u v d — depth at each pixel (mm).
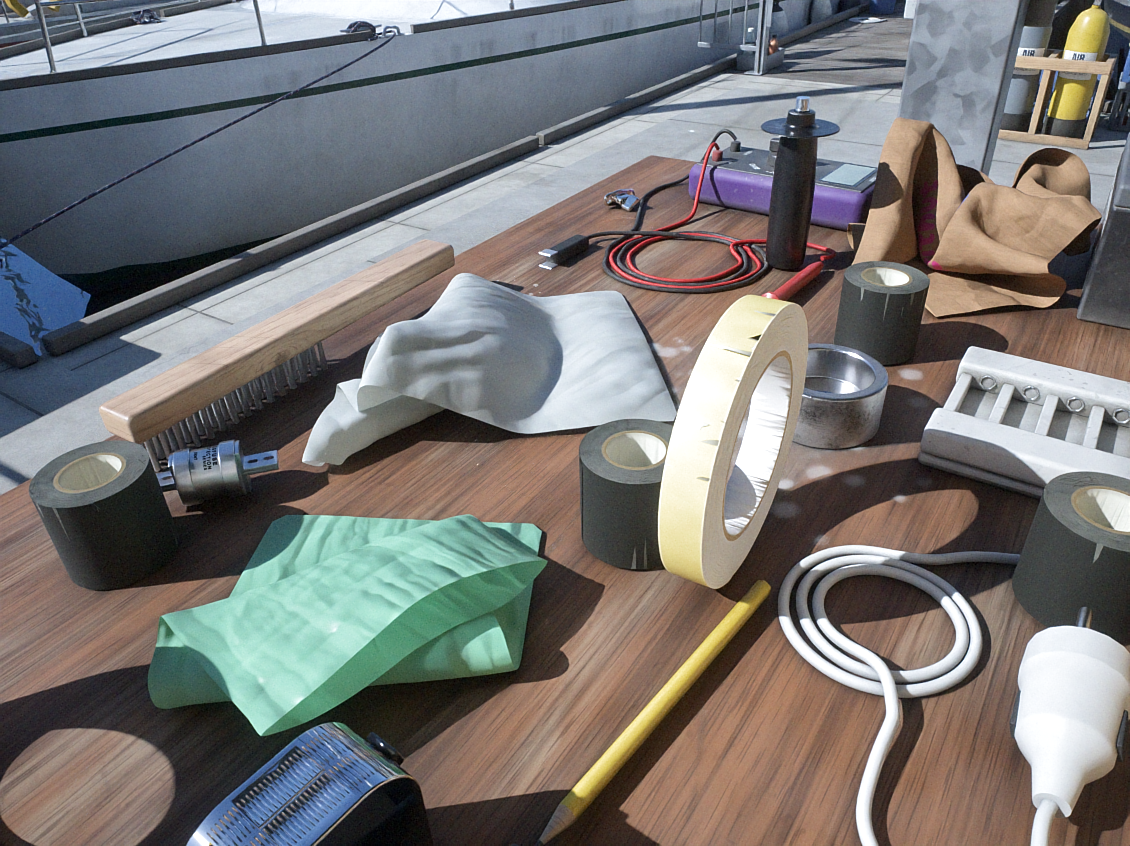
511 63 5138
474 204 3552
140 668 336
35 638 352
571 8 5264
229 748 303
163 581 379
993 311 575
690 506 299
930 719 303
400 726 309
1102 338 538
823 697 313
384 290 558
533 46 5182
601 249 694
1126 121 4238
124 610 364
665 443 369
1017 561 365
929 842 265
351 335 579
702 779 287
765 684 319
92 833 277
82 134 4013
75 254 4465
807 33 6851
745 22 5518
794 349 351
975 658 320
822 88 5191
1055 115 4000
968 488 414
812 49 6333
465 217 3419
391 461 451
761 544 386
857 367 466
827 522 397
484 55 4988
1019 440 407
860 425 437
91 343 2586
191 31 5128
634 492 348
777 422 377
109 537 361
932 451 422
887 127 4371
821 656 330
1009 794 277
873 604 352
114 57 4412
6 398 2319
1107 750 261
